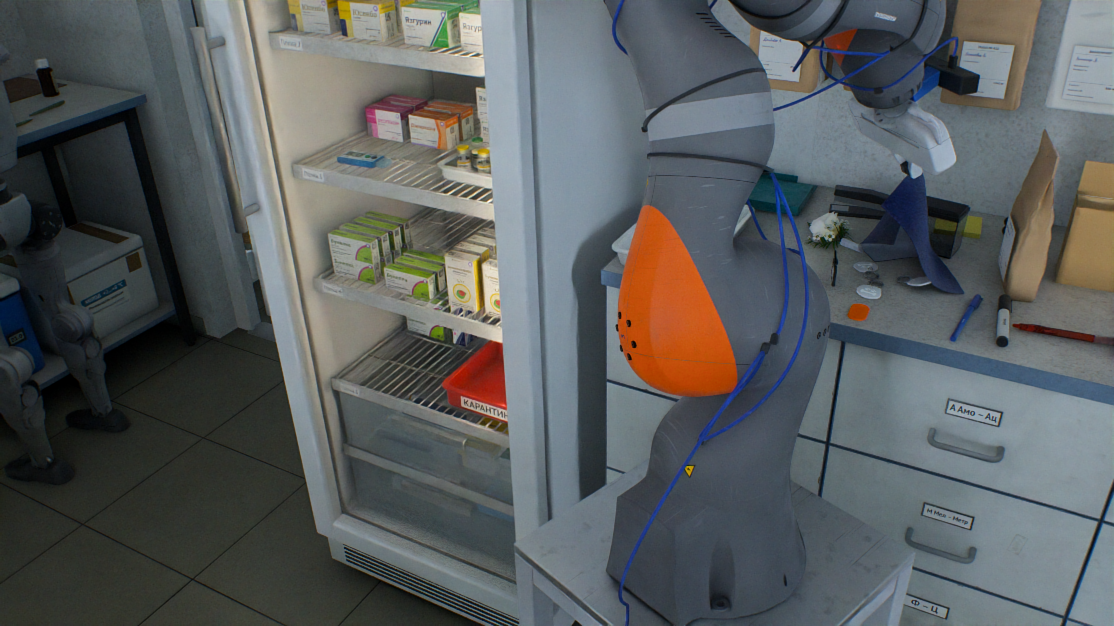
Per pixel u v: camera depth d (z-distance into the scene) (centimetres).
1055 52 152.0
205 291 302.4
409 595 210.4
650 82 96.7
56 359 275.7
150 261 310.1
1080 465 129.5
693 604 110.6
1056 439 129.4
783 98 178.1
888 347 134.0
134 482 247.2
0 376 229.5
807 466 152.8
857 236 161.7
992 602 147.2
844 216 169.1
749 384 99.8
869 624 126.6
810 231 164.0
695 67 93.7
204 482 246.5
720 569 111.3
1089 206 143.1
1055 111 156.0
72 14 271.0
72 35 275.5
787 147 182.3
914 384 136.4
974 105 150.8
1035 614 144.3
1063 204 162.1
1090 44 143.4
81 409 273.1
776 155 184.1
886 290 144.7
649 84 97.0
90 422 266.9
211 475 248.9
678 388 98.6
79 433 266.7
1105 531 132.2
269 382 287.1
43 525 233.4
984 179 166.7
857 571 117.7
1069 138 156.8
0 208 218.3
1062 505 133.6
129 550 225.0
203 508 237.6
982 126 162.8
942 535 146.0
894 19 112.6
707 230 94.5
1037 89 155.8
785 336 96.8
